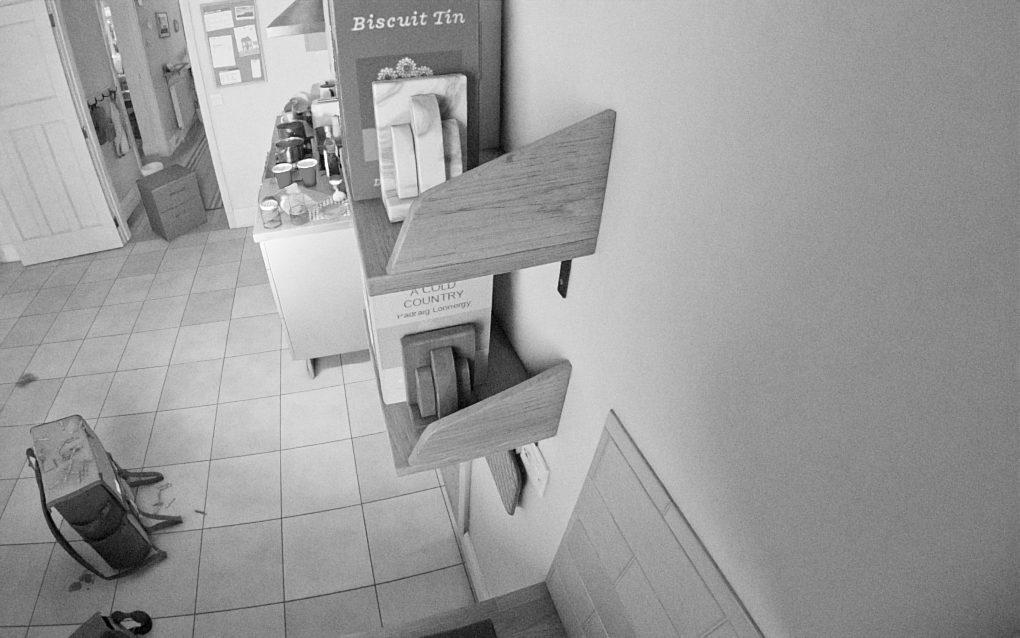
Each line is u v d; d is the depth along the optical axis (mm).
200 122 6507
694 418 326
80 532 1221
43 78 2741
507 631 633
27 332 2532
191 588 1341
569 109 467
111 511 1290
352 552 1499
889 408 174
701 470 318
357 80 473
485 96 631
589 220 433
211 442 1922
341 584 1391
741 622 263
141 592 1305
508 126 637
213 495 1686
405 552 1499
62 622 1168
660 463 373
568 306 532
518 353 724
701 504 318
